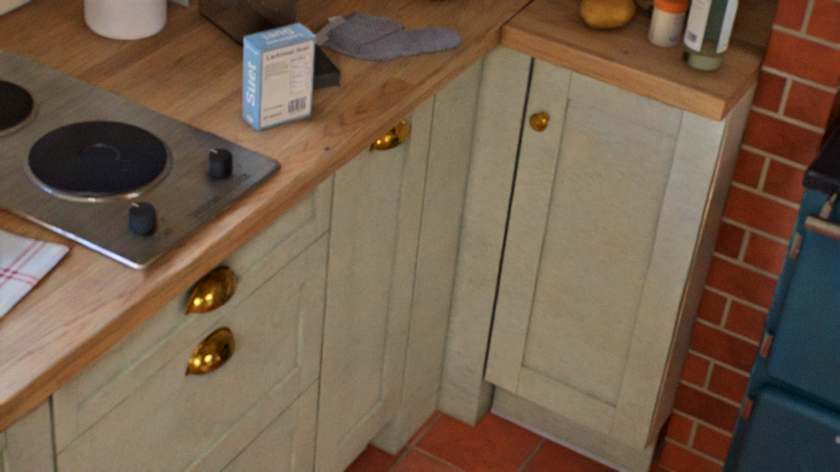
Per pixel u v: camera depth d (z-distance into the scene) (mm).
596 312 2593
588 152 2439
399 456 2801
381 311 2479
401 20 2327
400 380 2662
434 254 2588
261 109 1989
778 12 2269
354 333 2409
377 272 2401
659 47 2331
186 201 1836
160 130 1970
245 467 2204
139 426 1887
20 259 1713
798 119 2338
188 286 1765
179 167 1899
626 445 2783
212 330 1950
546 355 2703
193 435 2031
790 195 2410
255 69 1959
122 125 1954
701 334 2639
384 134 2180
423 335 2691
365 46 2225
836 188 2154
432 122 2363
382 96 2119
